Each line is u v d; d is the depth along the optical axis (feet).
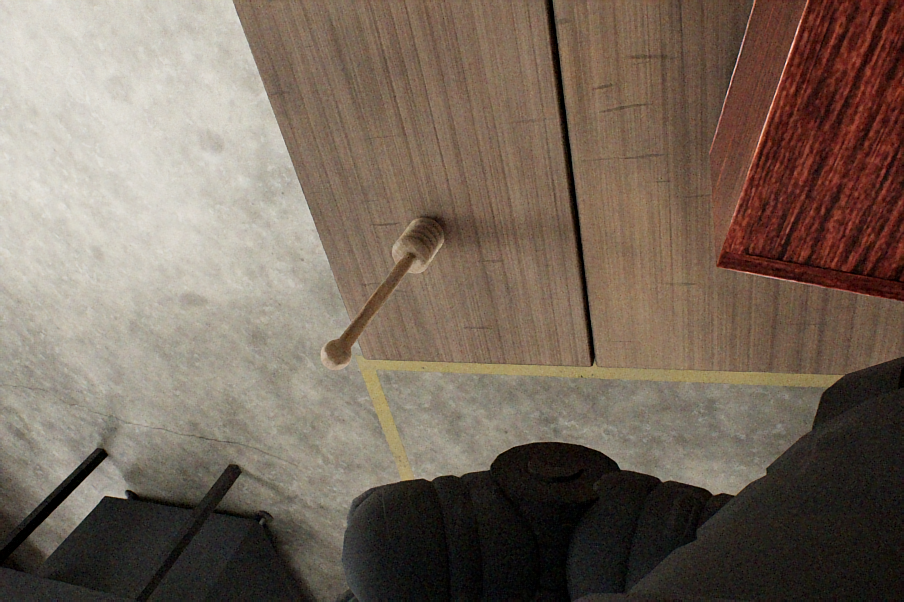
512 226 0.999
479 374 5.136
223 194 4.919
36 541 11.040
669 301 0.984
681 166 0.858
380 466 6.336
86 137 5.048
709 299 0.959
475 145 0.939
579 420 5.066
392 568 0.188
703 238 0.906
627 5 0.767
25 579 6.414
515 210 0.980
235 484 7.526
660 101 0.818
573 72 0.833
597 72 0.823
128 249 5.676
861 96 0.477
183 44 4.257
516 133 0.908
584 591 0.187
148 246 5.563
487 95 0.889
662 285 0.972
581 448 0.230
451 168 0.975
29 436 8.643
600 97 0.840
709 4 0.739
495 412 5.333
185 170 4.905
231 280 5.464
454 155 0.960
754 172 0.532
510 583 0.194
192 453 7.435
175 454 7.584
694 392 4.533
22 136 5.282
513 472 0.213
